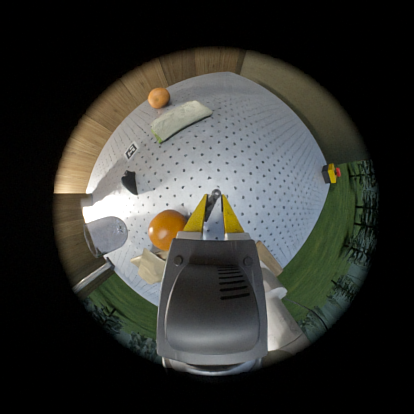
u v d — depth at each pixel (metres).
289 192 0.166
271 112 0.131
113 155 0.114
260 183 0.158
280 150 0.151
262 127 0.141
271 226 0.172
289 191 0.165
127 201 0.140
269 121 0.137
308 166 0.162
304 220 0.182
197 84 0.095
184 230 0.082
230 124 0.136
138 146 0.124
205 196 0.127
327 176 0.150
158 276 0.140
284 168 0.157
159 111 0.111
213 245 0.050
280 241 0.181
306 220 0.183
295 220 0.177
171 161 0.140
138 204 0.144
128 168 0.130
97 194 0.121
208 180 0.151
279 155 0.152
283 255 0.190
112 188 0.129
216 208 0.158
